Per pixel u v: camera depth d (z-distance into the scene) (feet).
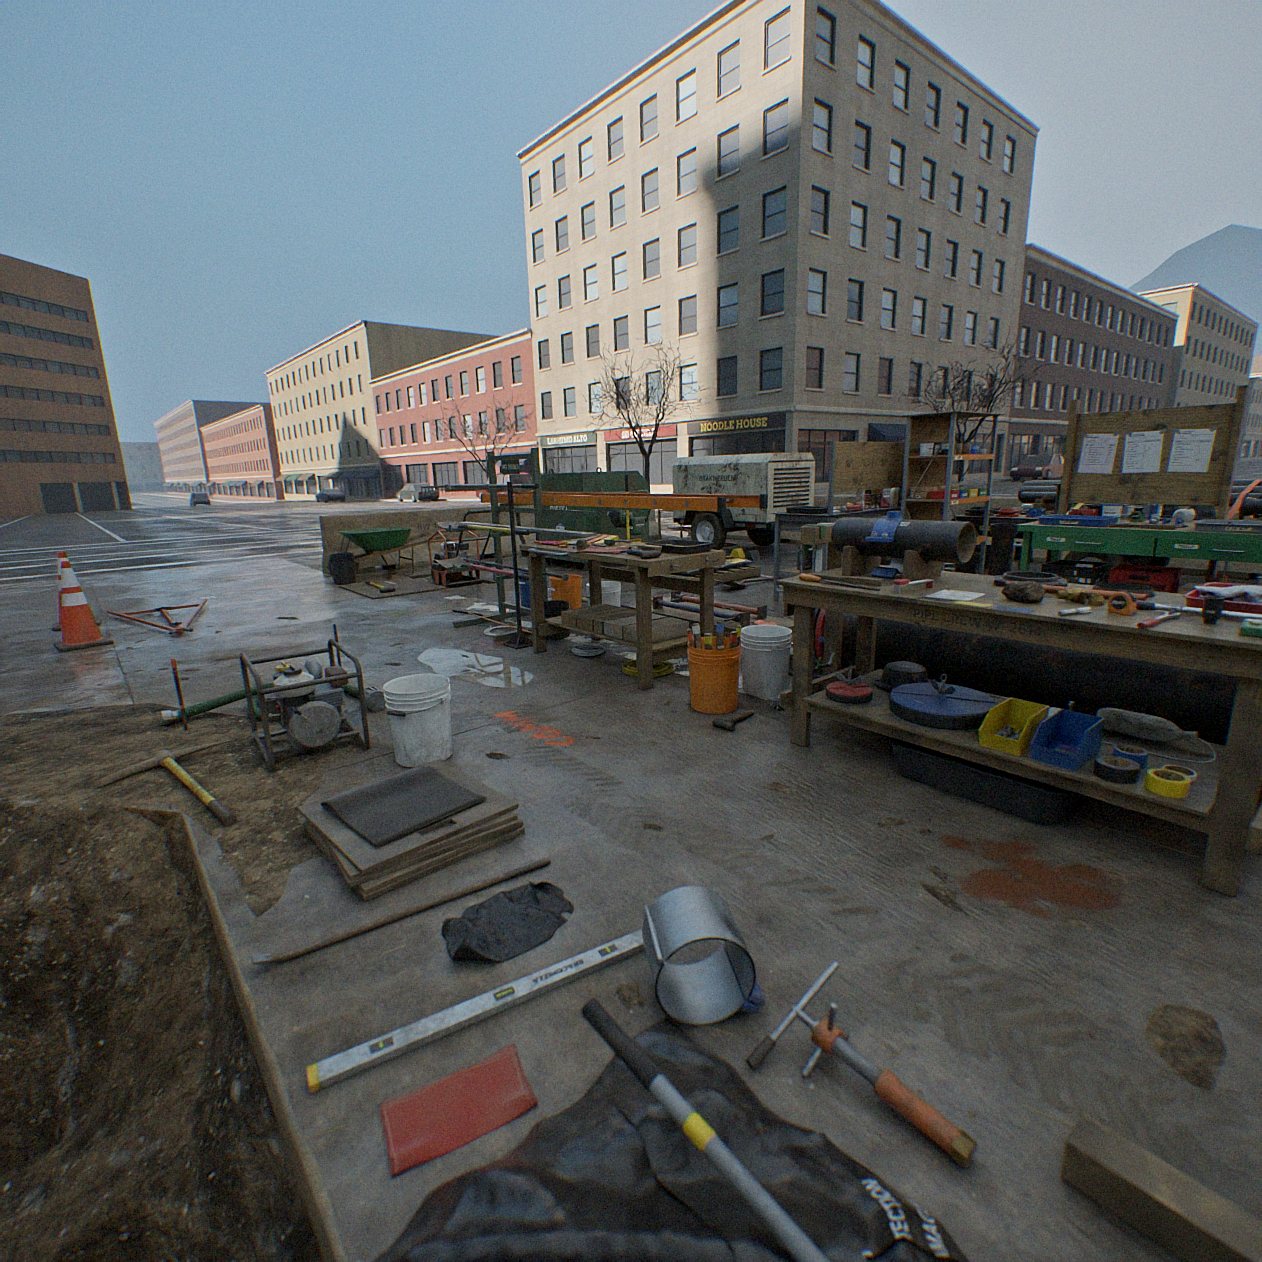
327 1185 4.201
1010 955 5.979
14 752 11.163
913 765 9.218
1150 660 6.760
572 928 6.496
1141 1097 4.620
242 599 24.970
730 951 5.797
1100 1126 4.134
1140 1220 3.810
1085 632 7.159
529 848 7.899
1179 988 5.556
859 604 9.187
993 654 10.305
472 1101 4.726
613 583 19.169
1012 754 8.049
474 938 6.340
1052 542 14.972
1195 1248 3.618
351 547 30.980
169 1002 7.499
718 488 33.460
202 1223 5.934
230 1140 5.892
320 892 7.175
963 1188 4.078
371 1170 4.285
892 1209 3.637
